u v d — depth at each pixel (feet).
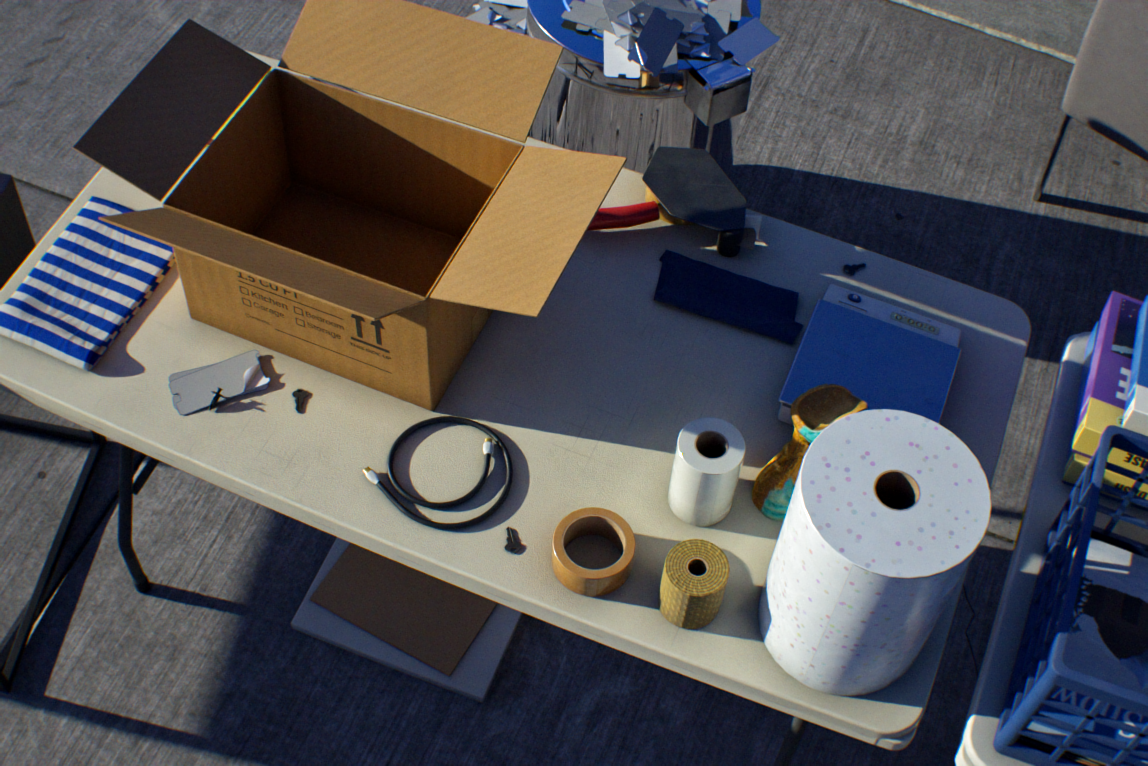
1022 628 5.826
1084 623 5.720
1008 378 6.643
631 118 8.780
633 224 7.027
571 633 8.418
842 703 5.599
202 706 7.998
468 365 6.556
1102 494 6.238
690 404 6.475
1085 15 12.340
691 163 7.166
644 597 5.868
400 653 8.207
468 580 5.922
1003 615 5.865
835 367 6.431
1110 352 6.245
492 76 6.414
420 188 6.821
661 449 6.320
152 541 8.651
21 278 6.766
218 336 6.597
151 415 6.307
